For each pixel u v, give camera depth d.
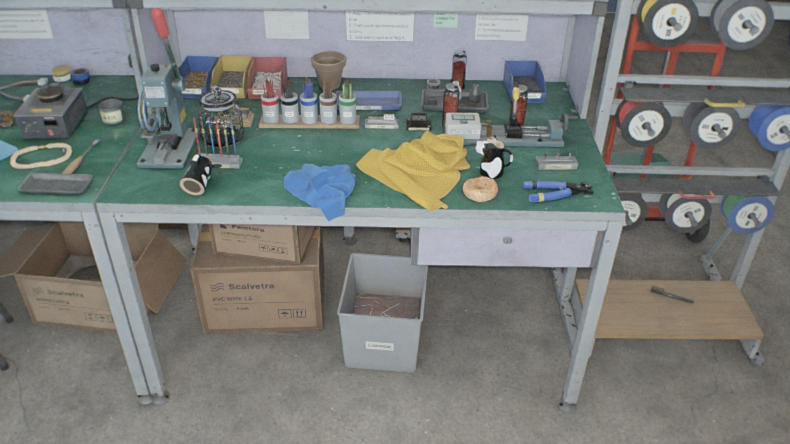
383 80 2.389
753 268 2.841
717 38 4.785
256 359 2.423
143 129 2.015
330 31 2.309
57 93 2.060
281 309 2.468
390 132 2.109
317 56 2.323
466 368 2.405
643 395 2.317
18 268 2.425
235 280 2.378
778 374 2.391
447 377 2.372
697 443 2.166
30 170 1.922
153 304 2.440
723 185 2.274
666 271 2.821
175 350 2.449
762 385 2.352
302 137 2.079
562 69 2.378
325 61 2.343
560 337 2.525
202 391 2.308
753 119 2.151
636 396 2.314
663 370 2.404
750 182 2.291
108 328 2.501
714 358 2.449
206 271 2.349
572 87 2.299
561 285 2.623
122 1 1.986
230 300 2.430
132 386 2.318
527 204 1.824
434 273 2.795
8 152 1.977
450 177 1.913
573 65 2.289
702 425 2.220
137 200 1.815
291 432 2.186
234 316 2.475
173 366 2.391
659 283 2.551
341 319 2.252
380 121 2.122
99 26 2.304
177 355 2.431
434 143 1.983
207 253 2.403
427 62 2.370
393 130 2.119
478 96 2.213
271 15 2.278
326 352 2.454
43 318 2.513
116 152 2.001
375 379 2.361
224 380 2.347
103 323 2.488
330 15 2.277
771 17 1.893
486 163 1.901
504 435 2.187
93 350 2.441
